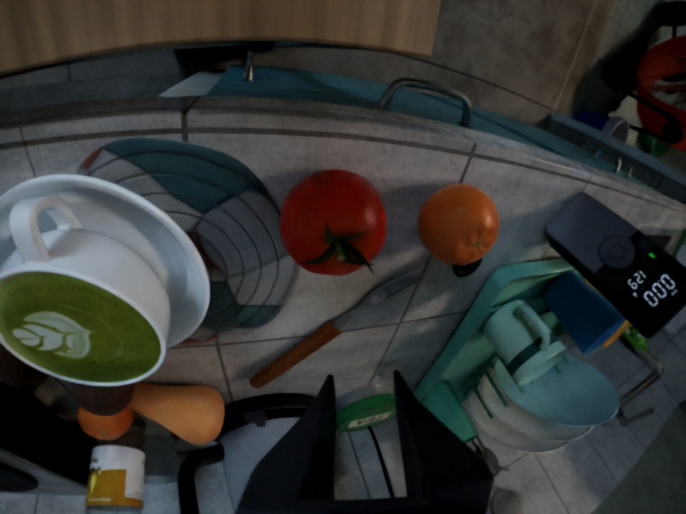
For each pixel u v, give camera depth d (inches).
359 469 18.59
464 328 14.11
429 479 3.07
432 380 17.01
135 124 5.07
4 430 6.36
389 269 10.38
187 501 10.04
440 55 33.49
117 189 4.85
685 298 6.57
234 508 11.09
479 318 13.04
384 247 9.60
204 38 4.07
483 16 30.65
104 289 4.48
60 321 4.55
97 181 4.60
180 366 10.66
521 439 17.26
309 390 14.97
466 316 13.98
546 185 9.99
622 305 8.42
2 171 4.34
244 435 12.68
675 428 22.67
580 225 10.37
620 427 22.60
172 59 25.62
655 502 16.10
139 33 3.63
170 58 25.47
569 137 41.83
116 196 5.05
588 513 15.90
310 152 6.80
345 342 12.71
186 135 5.62
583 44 35.67
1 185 4.50
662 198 16.15
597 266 9.35
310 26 4.45
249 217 7.33
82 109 5.23
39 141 4.40
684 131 29.84
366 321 12.09
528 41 34.10
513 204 10.12
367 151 7.20
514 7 30.24
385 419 17.65
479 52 34.15
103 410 7.47
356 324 12.02
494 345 14.13
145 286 5.33
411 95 23.64
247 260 8.19
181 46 21.61
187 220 6.82
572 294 13.38
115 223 5.93
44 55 3.16
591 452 20.43
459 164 8.24
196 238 7.22
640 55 38.86
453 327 15.04
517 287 13.91
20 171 4.55
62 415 10.85
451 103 29.01
